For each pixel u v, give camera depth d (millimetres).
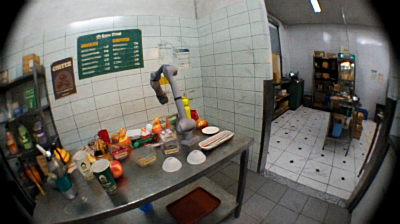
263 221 976
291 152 1958
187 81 2010
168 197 1148
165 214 954
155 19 1538
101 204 391
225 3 1418
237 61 1567
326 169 1339
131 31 1402
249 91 1546
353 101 1265
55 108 1008
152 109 1769
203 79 2128
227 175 1739
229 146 801
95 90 1298
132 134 983
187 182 578
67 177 384
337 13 1842
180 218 914
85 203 372
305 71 4053
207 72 2020
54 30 799
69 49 998
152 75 1005
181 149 816
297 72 4128
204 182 1328
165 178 577
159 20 1573
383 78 1545
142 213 945
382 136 434
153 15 1507
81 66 1139
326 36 2962
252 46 1355
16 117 518
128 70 1495
